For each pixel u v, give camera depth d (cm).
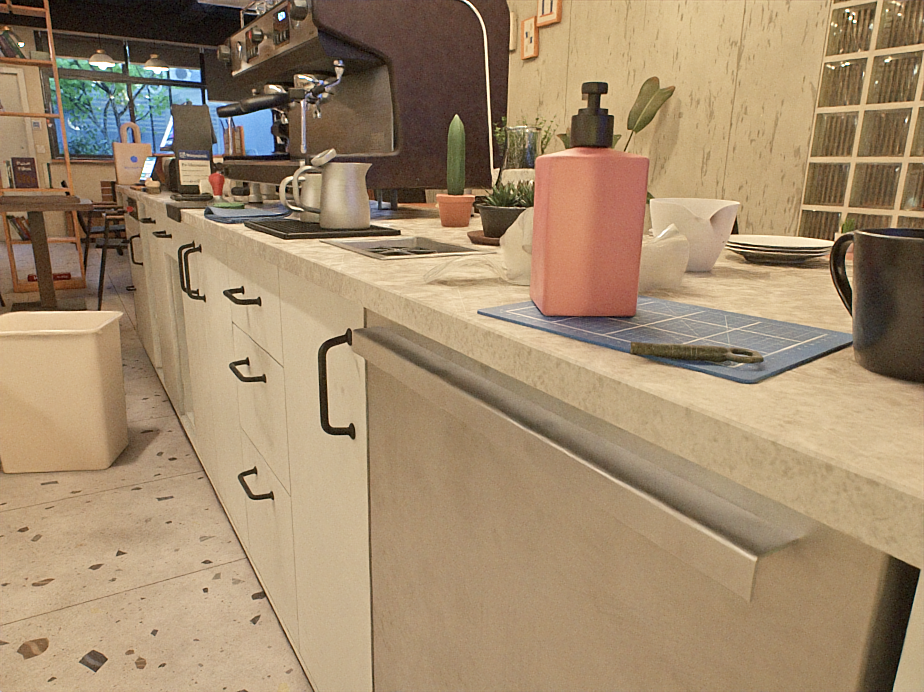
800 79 282.3
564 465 42.9
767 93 295.9
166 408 281.5
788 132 289.8
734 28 306.0
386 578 82.5
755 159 304.9
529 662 55.9
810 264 89.3
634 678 44.6
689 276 77.0
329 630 107.6
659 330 49.4
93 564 171.7
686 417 34.8
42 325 232.1
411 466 71.8
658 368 40.8
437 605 70.4
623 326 50.5
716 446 33.3
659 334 48.2
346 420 88.1
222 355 158.7
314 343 95.9
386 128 148.2
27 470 220.3
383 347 66.2
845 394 36.6
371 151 156.7
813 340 47.3
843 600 31.2
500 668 60.3
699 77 325.4
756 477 31.5
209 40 892.5
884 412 33.9
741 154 310.8
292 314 103.8
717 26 313.4
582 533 47.6
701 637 39.1
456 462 62.8
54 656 139.6
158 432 256.3
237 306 137.6
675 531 35.2
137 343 381.3
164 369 273.0
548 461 44.3
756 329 50.3
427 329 59.2
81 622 150.0
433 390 57.6
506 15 150.7
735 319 53.6
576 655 50.0
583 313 53.1
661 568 41.2
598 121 51.2
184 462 231.1
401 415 72.5
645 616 43.0
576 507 47.8
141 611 154.1
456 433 62.1
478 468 59.3
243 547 166.0
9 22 779.8
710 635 38.4
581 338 46.9
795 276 78.5
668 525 35.6
